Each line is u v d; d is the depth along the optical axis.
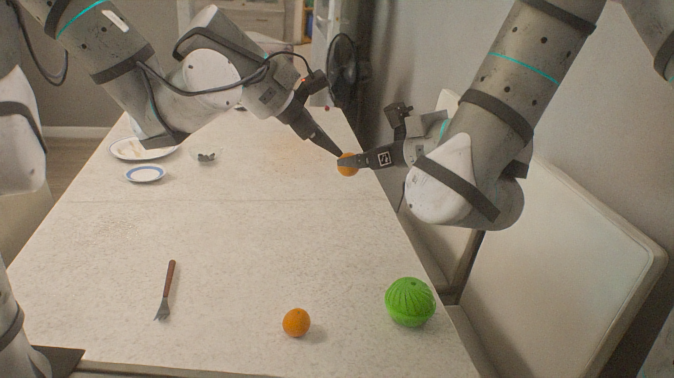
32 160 0.495
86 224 1.112
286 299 0.933
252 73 0.757
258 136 1.699
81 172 1.344
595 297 0.906
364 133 3.345
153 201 1.237
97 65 0.725
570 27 0.569
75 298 0.889
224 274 0.987
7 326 0.587
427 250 1.661
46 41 3.137
